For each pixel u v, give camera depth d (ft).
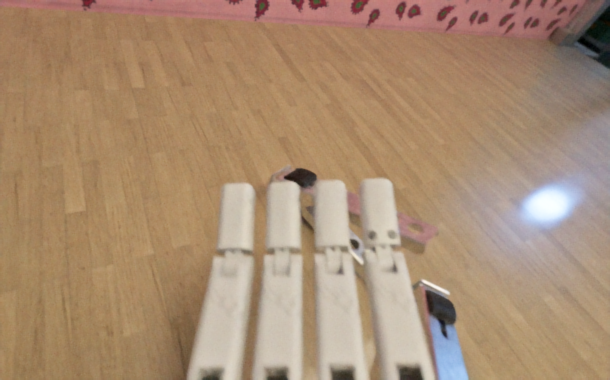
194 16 1.498
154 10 1.407
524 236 1.088
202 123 1.044
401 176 1.129
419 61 1.862
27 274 0.631
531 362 0.787
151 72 1.150
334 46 1.695
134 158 0.882
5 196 0.721
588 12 2.865
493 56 2.274
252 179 0.942
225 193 0.428
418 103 1.519
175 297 0.673
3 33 1.081
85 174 0.810
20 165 0.780
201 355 0.318
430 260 0.915
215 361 0.314
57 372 0.546
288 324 0.336
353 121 1.278
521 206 1.195
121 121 0.958
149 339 0.612
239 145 1.021
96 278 0.658
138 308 0.642
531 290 0.939
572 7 2.812
